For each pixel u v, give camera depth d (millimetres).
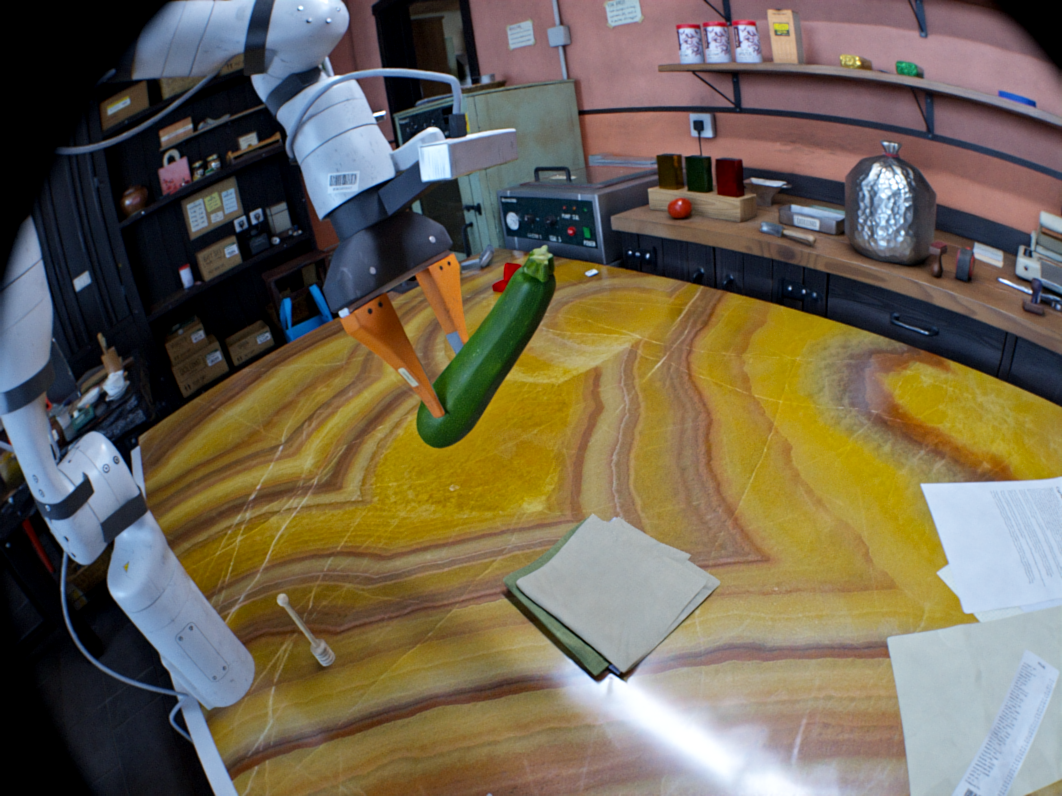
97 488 330
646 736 445
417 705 491
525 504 717
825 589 543
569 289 1309
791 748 408
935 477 645
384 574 641
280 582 641
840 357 920
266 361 1266
